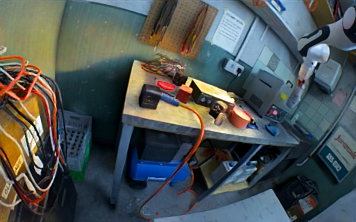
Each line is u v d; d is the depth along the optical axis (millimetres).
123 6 635
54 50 627
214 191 1033
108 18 653
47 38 500
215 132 487
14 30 233
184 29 781
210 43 879
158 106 470
